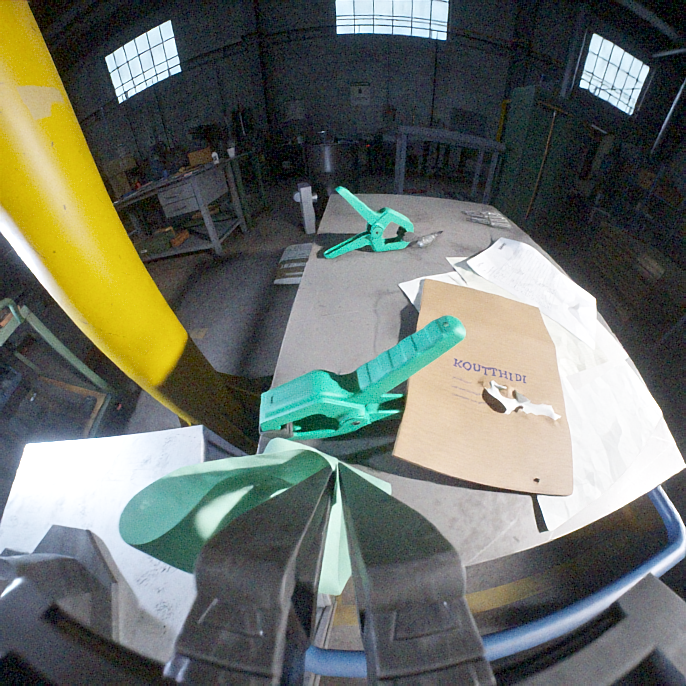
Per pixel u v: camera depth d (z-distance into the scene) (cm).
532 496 15.7
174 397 55.5
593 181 298.2
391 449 20.3
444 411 20.6
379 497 6.4
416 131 175.0
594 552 46.8
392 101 353.6
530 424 19.9
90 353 115.7
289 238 225.7
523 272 39.5
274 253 205.6
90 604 7.6
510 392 22.3
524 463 17.3
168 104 304.7
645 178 144.0
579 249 240.1
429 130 172.4
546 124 138.0
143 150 378.1
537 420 20.0
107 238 27.9
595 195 302.1
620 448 16.2
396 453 16.7
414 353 13.4
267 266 190.6
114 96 243.2
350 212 59.0
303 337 29.6
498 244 46.4
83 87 189.1
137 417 99.7
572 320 30.4
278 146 391.4
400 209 60.7
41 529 10.9
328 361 27.1
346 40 247.7
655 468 13.0
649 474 12.9
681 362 67.8
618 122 232.9
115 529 14.7
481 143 173.2
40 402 76.6
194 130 326.9
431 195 236.8
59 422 68.1
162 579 12.5
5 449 63.3
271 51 257.5
